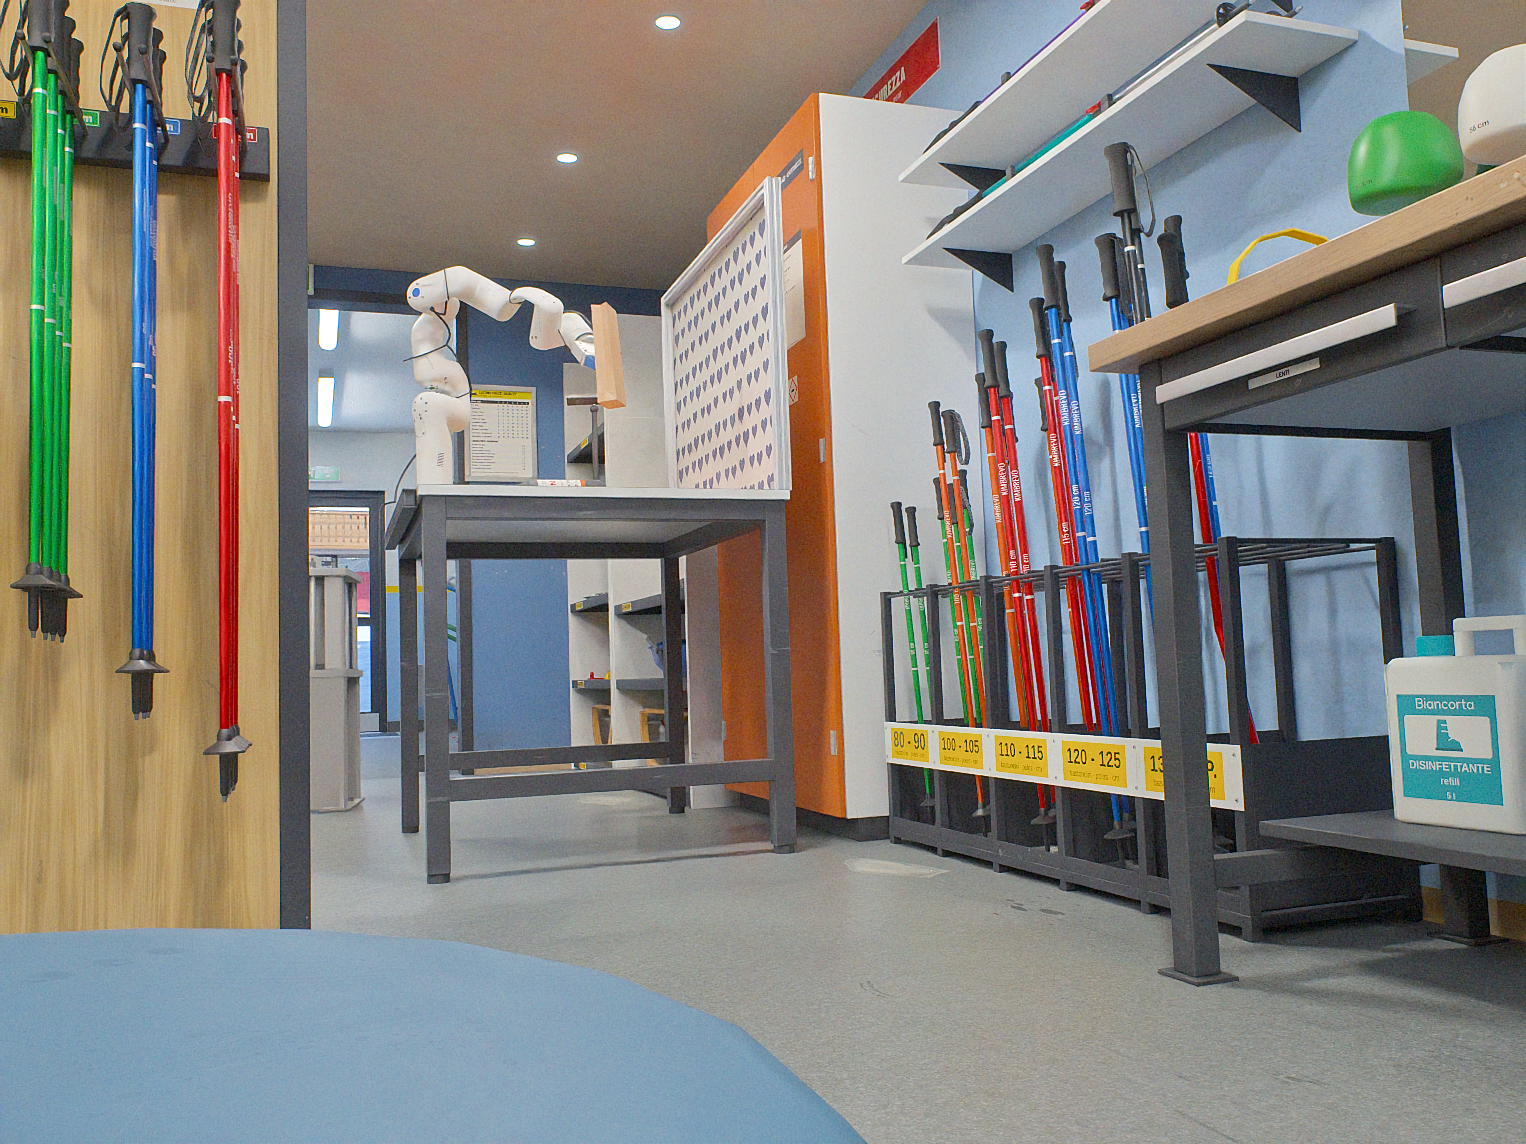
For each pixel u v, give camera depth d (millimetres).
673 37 3815
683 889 2566
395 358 8439
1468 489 1960
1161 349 1720
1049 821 2527
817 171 3292
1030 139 3055
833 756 3193
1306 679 2282
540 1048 155
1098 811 2447
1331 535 2224
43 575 1495
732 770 2981
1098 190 2809
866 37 3855
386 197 4999
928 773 3031
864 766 3189
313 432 10758
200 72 1665
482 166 4728
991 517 3338
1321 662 2248
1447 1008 1541
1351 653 2183
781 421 3095
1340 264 1391
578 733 5954
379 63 3913
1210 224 2519
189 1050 153
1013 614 2780
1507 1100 1225
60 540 1610
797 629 3426
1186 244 2589
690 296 3903
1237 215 2446
